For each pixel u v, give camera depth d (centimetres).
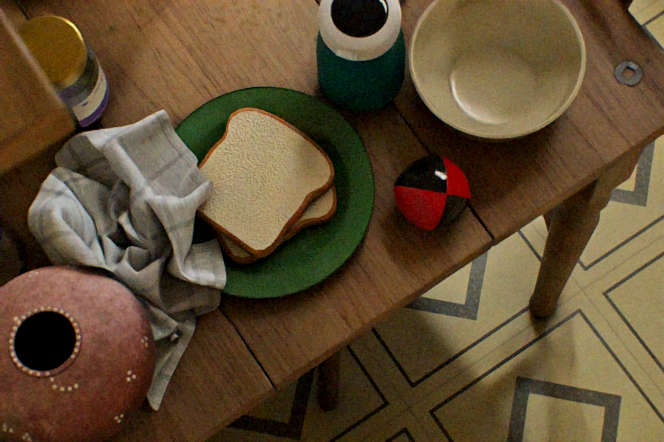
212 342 122.0
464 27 128.4
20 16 132.9
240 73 130.3
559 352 197.1
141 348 111.6
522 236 202.8
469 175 126.2
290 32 131.5
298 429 194.7
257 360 121.5
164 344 121.6
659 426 193.3
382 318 123.6
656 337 197.3
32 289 111.9
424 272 123.4
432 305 199.9
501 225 124.6
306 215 123.1
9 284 113.5
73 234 114.5
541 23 127.0
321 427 194.7
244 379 120.8
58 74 119.2
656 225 202.7
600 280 200.3
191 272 120.4
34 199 126.9
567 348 197.2
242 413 121.6
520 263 201.5
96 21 132.5
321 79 126.6
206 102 129.4
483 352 197.4
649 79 128.7
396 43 119.8
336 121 126.6
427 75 126.4
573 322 198.4
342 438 194.1
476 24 128.6
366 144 127.5
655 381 195.3
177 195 124.5
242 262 122.2
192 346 121.9
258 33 131.6
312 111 127.1
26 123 55.9
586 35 130.3
